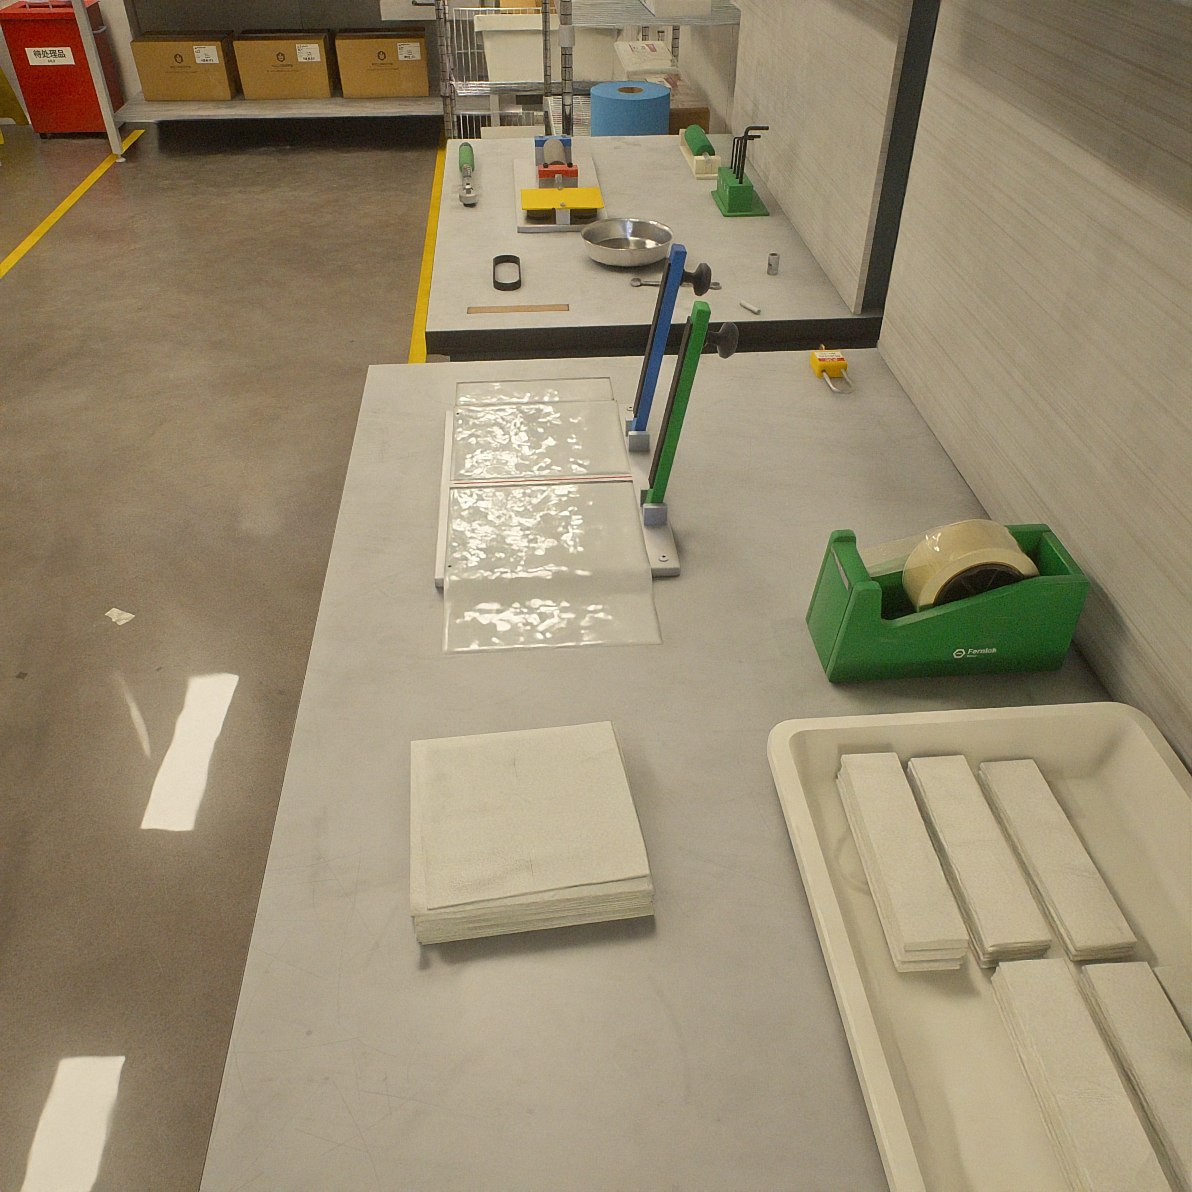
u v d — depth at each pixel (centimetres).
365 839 76.9
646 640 94.7
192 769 182.3
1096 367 88.6
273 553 233.0
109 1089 137.9
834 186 157.8
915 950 66.5
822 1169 58.7
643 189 198.2
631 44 319.9
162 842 169.8
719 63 289.3
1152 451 81.3
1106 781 80.5
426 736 85.2
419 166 464.4
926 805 75.9
